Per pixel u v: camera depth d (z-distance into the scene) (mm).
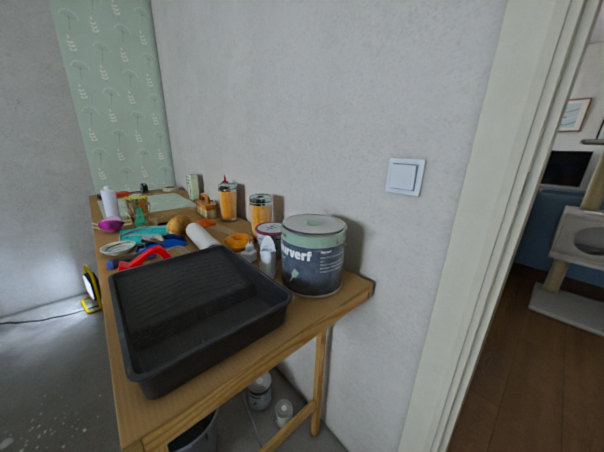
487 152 405
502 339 1430
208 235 782
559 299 1772
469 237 449
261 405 1012
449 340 513
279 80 790
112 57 1562
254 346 425
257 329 424
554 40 331
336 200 701
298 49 701
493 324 1551
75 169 1577
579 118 3762
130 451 287
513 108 371
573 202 1786
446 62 437
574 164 3727
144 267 567
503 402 1073
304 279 551
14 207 1440
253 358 401
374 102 556
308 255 529
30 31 1318
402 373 640
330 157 687
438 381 550
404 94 503
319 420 921
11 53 1294
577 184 3742
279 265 712
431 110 470
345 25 574
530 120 363
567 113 3844
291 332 459
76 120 1524
